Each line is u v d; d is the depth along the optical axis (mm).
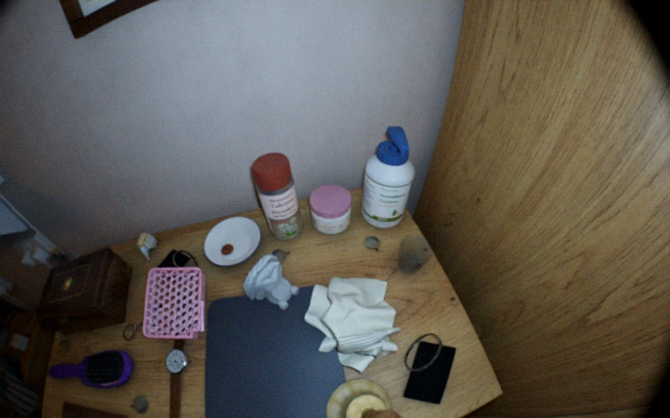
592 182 154
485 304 376
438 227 509
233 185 445
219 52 263
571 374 178
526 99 212
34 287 510
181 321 295
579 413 147
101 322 301
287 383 262
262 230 439
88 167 319
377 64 322
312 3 239
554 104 175
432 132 446
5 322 504
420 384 239
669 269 71
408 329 298
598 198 149
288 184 337
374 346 260
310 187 495
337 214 377
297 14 247
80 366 248
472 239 396
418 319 306
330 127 398
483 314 384
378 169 341
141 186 387
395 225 421
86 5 145
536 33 157
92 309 268
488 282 364
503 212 307
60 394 220
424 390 234
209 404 243
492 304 356
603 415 111
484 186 338
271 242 419
